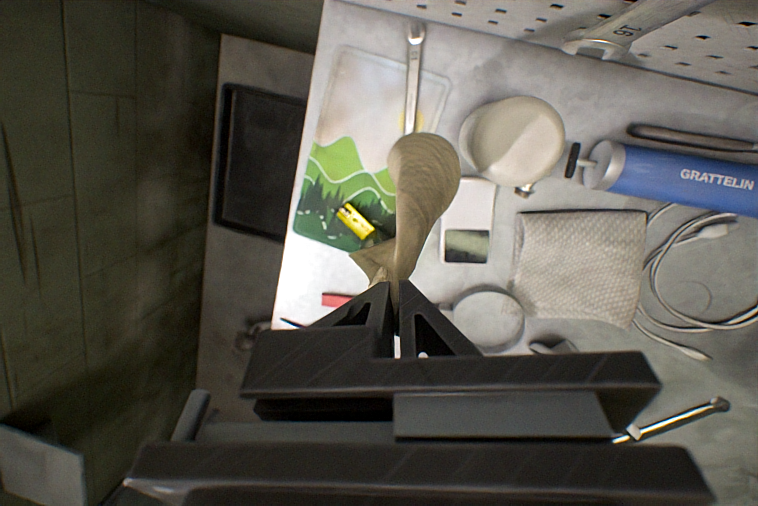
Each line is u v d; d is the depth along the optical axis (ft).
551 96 1.358
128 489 4.616
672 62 1.105
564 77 1.331
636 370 0.217
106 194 3.151
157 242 4.022
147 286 4.060
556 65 1.323
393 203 1.591
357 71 1.440
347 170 1.579
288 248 1.762
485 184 1.445
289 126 4.344
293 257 1.773
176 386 5.383
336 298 1.774
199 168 4.434
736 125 1.288
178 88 3.682
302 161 1.607
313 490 0.208
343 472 0.202
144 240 3.801
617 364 0.222
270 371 0.260
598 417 0.209
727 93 1.263
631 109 1.327
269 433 0.251
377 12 1.367
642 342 1.609
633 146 1.263
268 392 0.250
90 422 3.743
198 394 0.272
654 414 1.714
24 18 2.188
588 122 1.365
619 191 1.300
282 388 0.248
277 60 4.134
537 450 0.195
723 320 1.517
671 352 1.601
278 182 4.603
